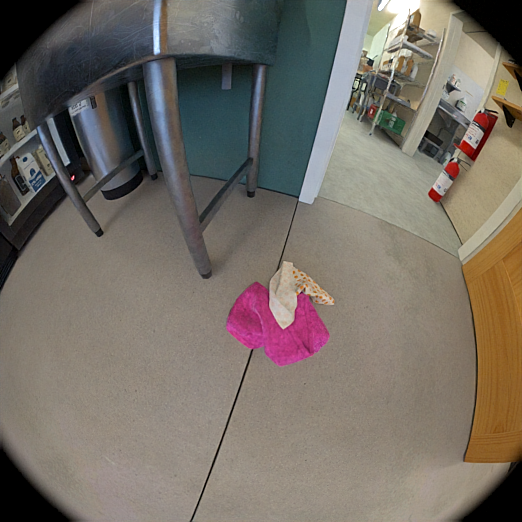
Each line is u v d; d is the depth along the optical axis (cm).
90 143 37.7
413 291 50.5
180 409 28.9
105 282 41.7
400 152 148.7
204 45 10.6
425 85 88.0
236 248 52.6
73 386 24.1
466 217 68.2
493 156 38.5
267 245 54.3
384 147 142.2
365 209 70.9
